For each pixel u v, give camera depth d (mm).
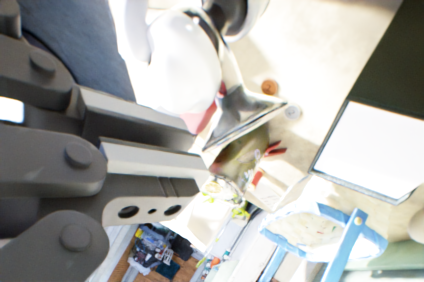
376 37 203
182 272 4697
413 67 159
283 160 415
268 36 248
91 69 2022
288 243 473
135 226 3438
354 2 191
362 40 210
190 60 153
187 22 144
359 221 289
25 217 54
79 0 1426
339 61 234
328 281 284
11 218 52
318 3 203
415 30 161
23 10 1793
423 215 313
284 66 267
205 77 161
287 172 440
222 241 2956
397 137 178
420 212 319
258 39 256
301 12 215
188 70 158
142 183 59
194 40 147
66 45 1903
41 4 1631
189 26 145
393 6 182
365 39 208
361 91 166
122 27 156
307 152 367
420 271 391
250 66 289
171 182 66
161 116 68
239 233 2913
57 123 54
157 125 65
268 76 288
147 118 64
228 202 415
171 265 4629
